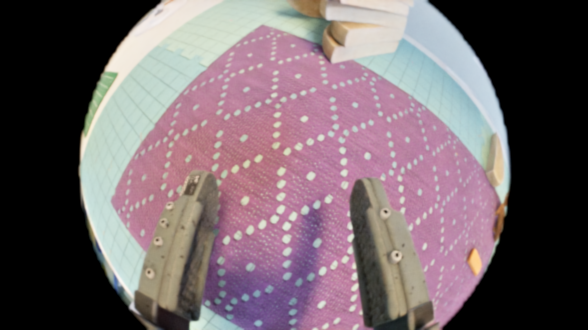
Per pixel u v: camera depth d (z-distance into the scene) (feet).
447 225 0.597
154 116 0.658
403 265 0.188
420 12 0.795
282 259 0.544
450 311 0.466
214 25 0.843
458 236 0.585
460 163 0.681
